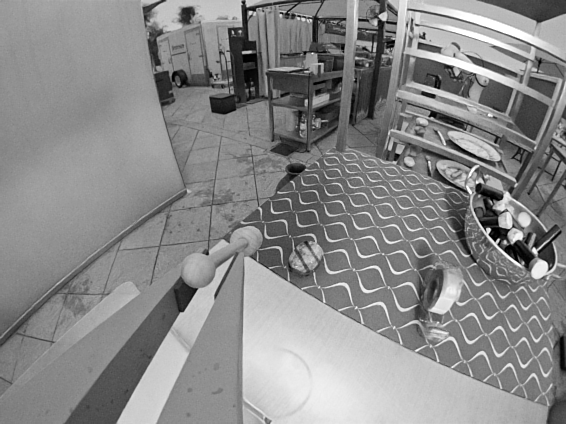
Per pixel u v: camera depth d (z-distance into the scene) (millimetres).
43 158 838
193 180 2146
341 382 229
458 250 369
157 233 1607
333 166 604
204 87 6335
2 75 434
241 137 2898
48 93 718
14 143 647
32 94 637
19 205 773
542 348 179
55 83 729
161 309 58
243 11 3492
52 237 1025
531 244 268
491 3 392
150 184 1612
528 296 260
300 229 431
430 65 2148
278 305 319
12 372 563
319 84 2256
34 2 369
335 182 546
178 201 1900
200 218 1727
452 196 500
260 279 354
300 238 414
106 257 1412
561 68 1943
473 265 337
